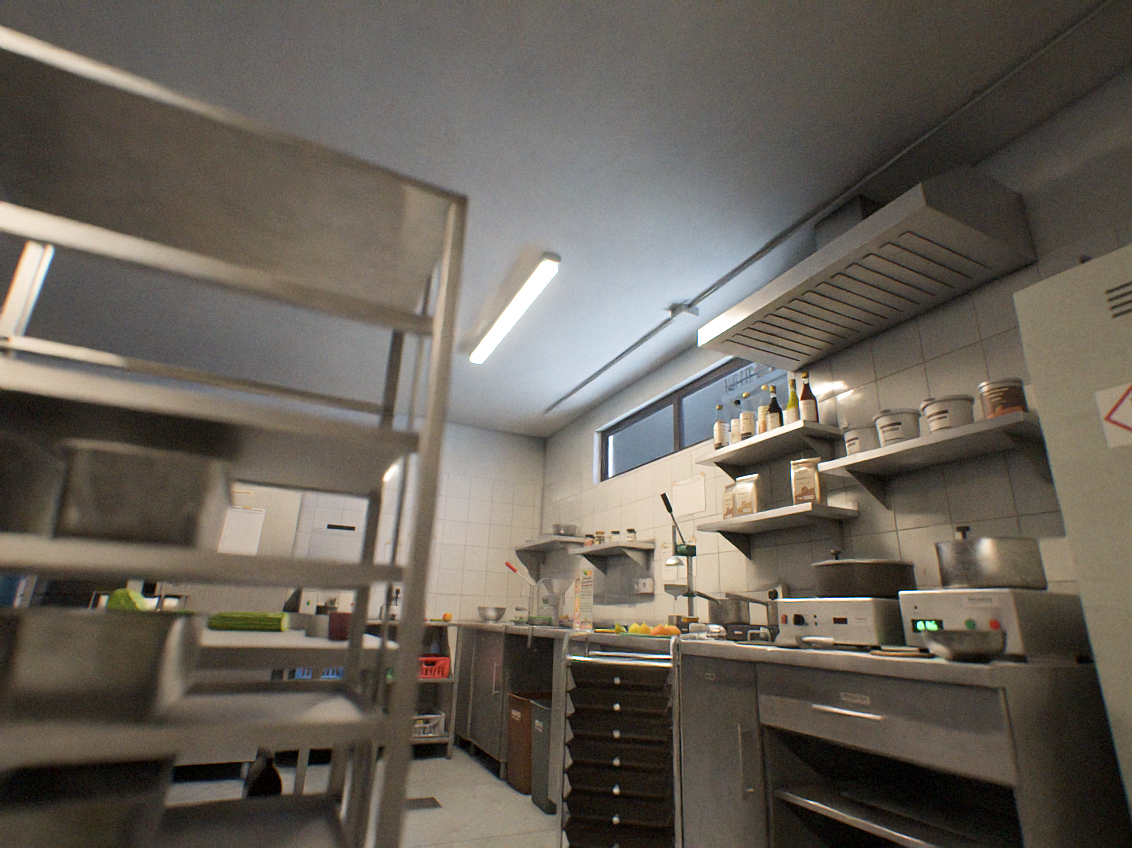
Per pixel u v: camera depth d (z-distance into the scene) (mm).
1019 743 1158
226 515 3612
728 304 3083
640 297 3046
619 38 1692
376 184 811
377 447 741
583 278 2894
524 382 4210
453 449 5090
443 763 3865
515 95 1890
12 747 507
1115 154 1720
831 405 2514
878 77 1783
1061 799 1169
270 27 1697
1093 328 1302
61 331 3671
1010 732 1158
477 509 5037
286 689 947
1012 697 1186
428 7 1625
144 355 3983
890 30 1642
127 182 824
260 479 967
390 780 614
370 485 983
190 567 600
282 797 910
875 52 1706
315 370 4131
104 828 548
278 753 3961
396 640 4478
